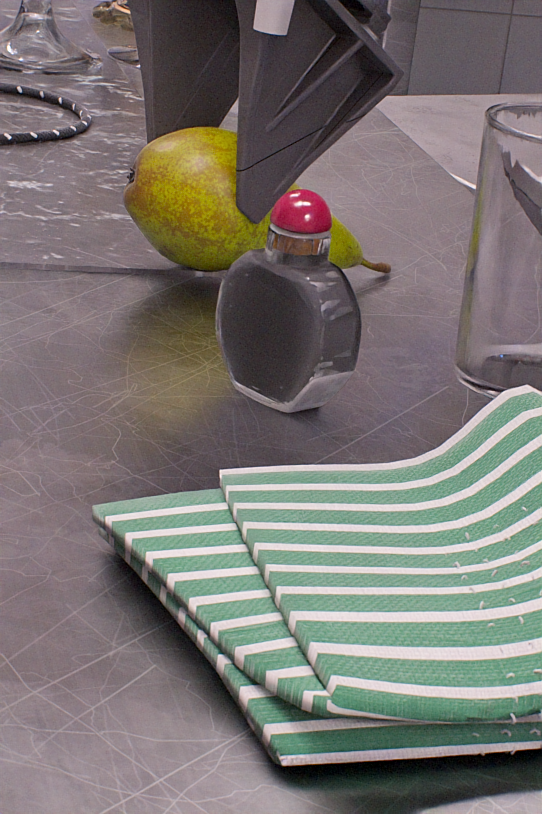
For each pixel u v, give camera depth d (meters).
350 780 0.527
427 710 0.530
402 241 0.972
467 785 0.531
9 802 0.499
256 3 0.813
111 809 0.501
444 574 0.589
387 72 0.851
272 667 0.538
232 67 0.910
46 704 0.543
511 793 0.530
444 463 0.649
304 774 0.527
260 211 0.854
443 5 3.295
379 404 0.773
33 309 0.823
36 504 0.656
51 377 0.758
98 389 0.753
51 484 0.671
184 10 0.890
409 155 1.124
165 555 0.592
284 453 0.719
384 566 0.589
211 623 0.558
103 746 0.527
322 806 0.514
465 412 0.776
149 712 0.546
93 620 0.589
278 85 0.841
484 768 0.540
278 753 0.523
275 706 0.536
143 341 0.805
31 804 0.499
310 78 0.843
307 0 0.834
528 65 3.361
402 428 0.754
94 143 1.057
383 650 0.544
